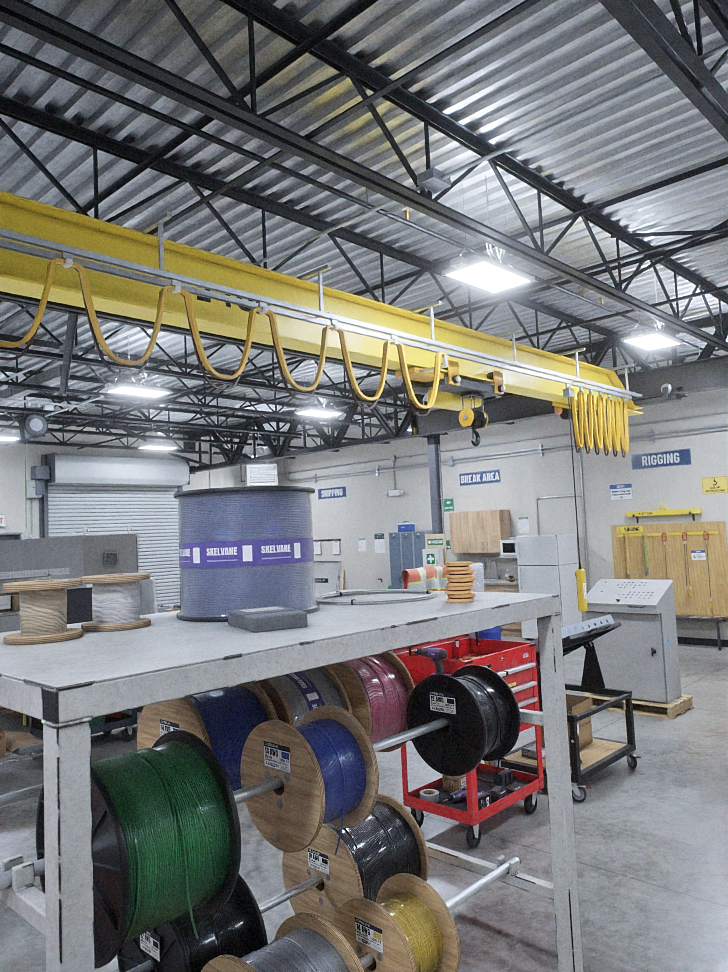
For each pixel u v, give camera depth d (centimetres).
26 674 91.8
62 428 1128.8
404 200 392.4
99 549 778.5
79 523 1365.4
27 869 92.3
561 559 1144.0
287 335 479.3
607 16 341.1
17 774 594.2
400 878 149.0
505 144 450.7
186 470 1498.2
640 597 700.7
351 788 125.7
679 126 437.9
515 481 1273.7
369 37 344.7
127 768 101.7
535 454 1247.6
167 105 397.6
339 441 1248.0
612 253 641.5
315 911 170.0
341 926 142.3
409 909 141.9
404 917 139.7
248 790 119.4
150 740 149.8
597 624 538.7
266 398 1239.2
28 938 343.6
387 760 587.0
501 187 506.4
